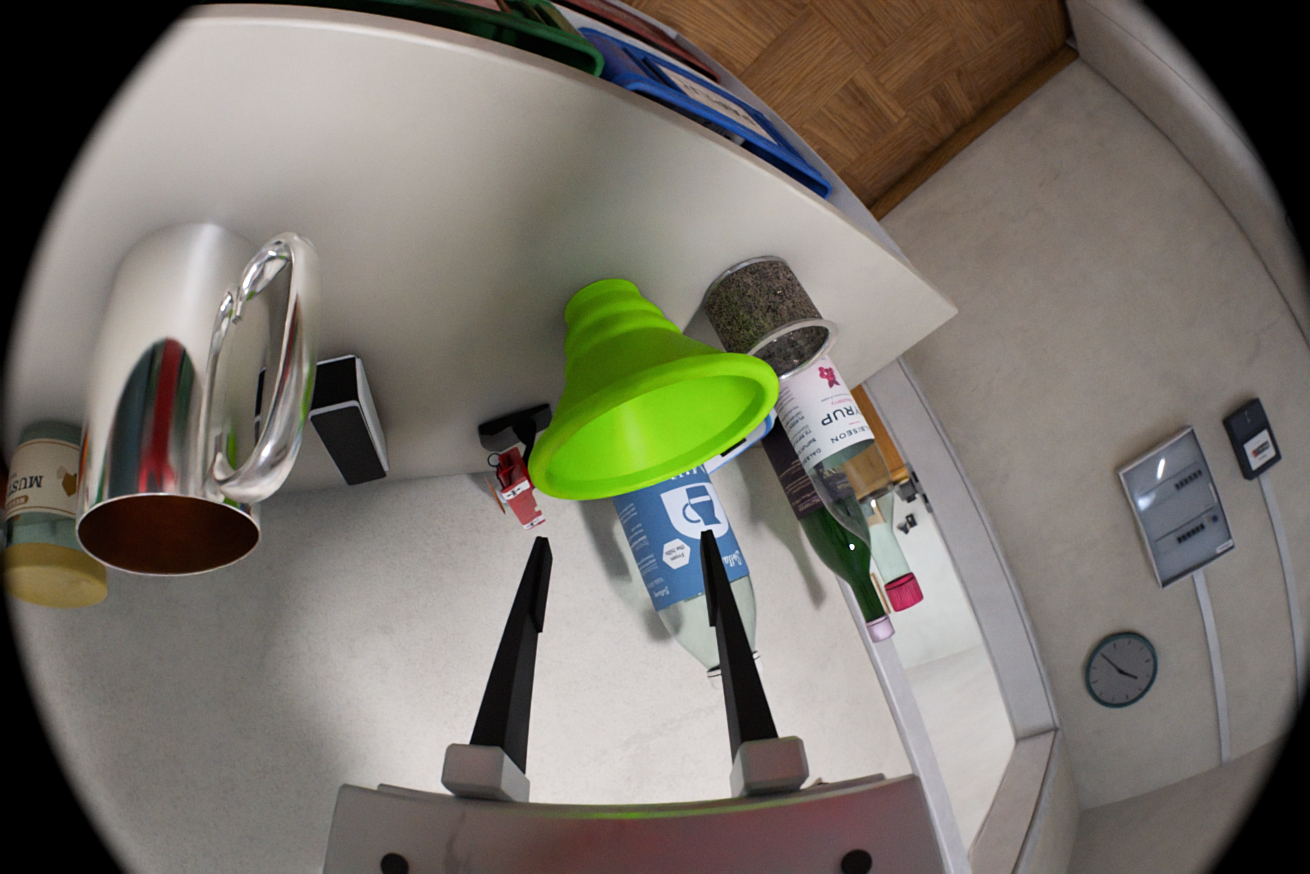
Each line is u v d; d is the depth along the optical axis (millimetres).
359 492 366
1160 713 905
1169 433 926
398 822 73
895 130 1216
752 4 725
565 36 274
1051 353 1205
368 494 371
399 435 318
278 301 168
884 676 652
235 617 257
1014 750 1189
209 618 241
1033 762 1036
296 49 79
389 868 63
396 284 200
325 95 101
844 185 564
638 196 213
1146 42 420
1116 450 1074
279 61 78
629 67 355
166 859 126
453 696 339
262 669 255
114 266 91
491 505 441
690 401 301
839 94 1041
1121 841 772
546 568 156
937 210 1405
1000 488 1391
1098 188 946
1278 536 601
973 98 1096
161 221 95
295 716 255
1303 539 523
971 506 1364
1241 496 728
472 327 254
